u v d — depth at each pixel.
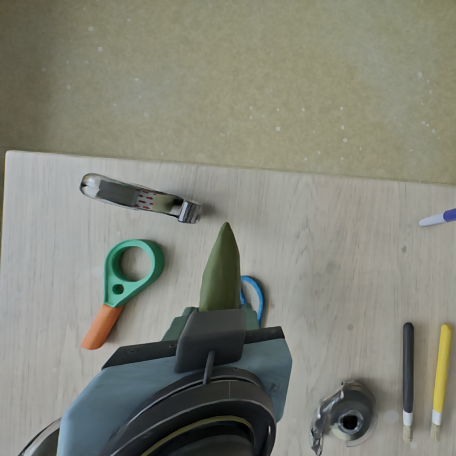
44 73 0.774
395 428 0.282
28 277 0.245
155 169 0.254
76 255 0.249
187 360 0.106
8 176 0.242
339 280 0.274
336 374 0.275
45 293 0.246
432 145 0.894
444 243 0.284
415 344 0.283
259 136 0.837
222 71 0.823
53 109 0.778
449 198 0.284
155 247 0.250
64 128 0.782
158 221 0.255
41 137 0.776
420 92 0.887
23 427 0.246
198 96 0.818
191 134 0.817
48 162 0.245
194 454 0.074
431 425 0.279
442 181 0.899
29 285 0.245
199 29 0.815
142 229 0.254
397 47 0.877
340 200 0.273
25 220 0.244
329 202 0.271
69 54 0.780
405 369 0.268
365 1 0.864
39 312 0.246
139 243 0.244
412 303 0.282
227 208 0.262
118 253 0.246
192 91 0.816
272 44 0.837
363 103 0.869
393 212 0.278
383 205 0.277
